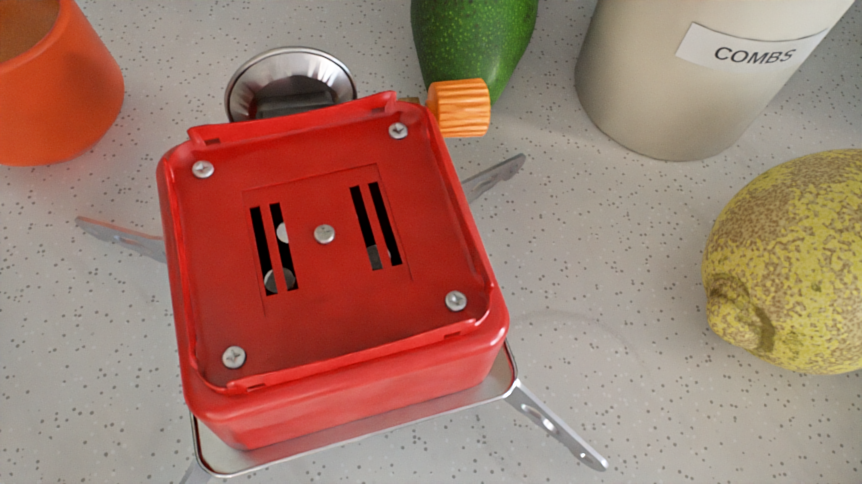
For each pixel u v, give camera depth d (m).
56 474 0.214
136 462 0.218
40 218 0.258
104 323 0.240
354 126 0.196
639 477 0.228
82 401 0.226
